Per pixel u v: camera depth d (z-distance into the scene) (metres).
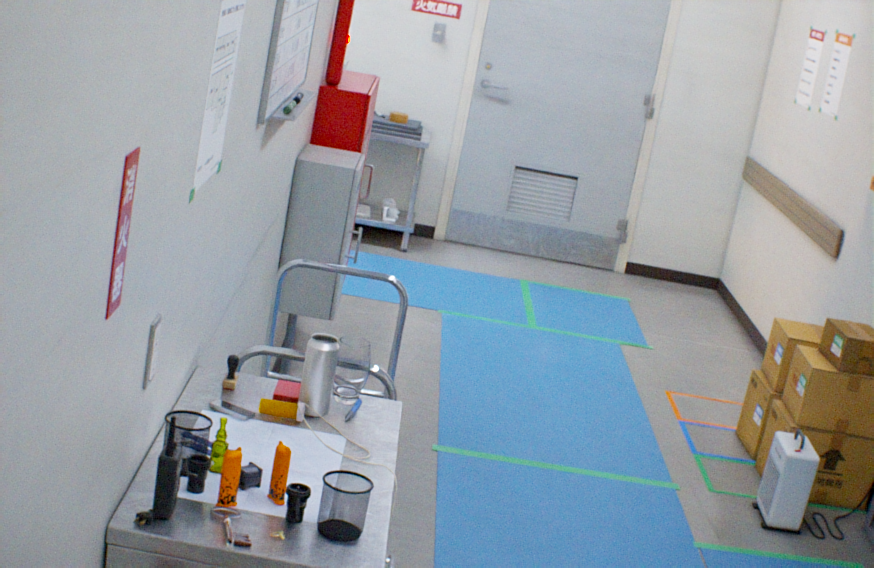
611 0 7.731
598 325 6.880
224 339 3.363
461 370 5.780
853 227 5.810
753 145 7.879
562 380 5.893
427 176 8.026
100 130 1.611
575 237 8.098
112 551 2.114
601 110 7.899
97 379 1.860
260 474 2.349
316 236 4.564
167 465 2.138
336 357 2.722
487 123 7.931
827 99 6.509
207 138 2.479
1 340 1.332
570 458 4.993
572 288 7.537
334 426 2.713
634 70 7.834
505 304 6.953
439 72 7.864
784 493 4.582
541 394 5.658
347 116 4.939
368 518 2.321
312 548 2.169
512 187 8.049
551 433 5.220
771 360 5.400
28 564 1.597
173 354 2.546
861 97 5.976
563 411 5.496
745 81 7.845
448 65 7.853
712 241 8.100
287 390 2.819
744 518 4.701
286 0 3.207
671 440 5.384
